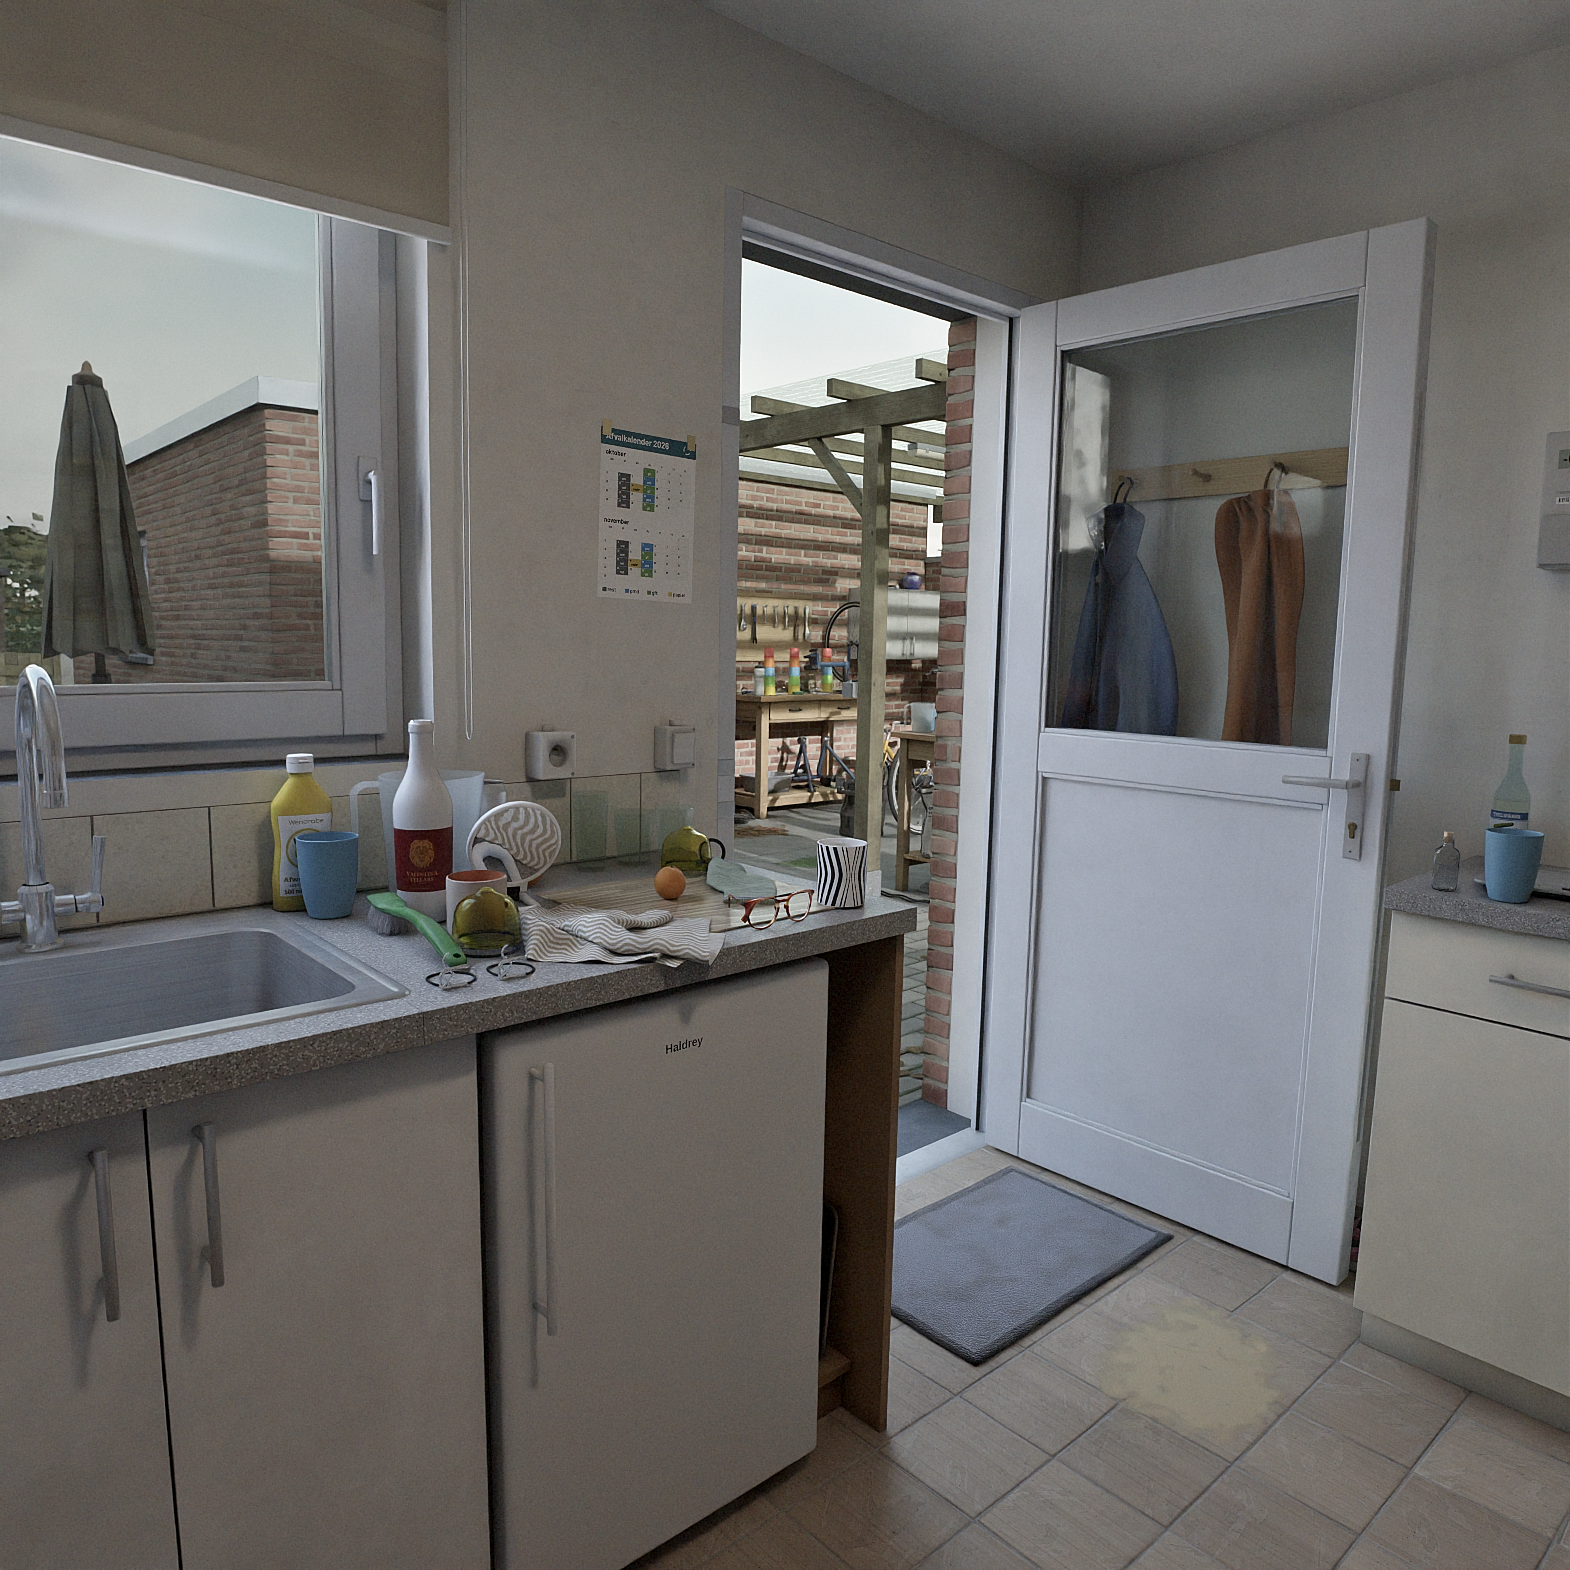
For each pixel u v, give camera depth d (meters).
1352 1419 1.898
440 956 1.422
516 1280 1.353
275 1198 1.162
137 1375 1.087
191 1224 1.108
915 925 1.743
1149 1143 2.585
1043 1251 2.425
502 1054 1.309
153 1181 1.080
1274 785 2.309
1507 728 2.212
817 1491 1.726
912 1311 2.198
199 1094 1.066
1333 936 2.242
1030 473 2.685
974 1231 2.505
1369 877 2.183
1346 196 2.360
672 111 2.002
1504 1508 1.690
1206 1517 1.678
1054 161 2.654
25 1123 0.970
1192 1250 2.446
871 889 5.782
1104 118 2.425
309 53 1.570
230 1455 1.156
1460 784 2.284
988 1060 2.998
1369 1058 2.255
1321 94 2.282
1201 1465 1.789
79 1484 1.060
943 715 3.096
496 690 1.898
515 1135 1.331
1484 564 2.221
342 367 1.763
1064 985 2.740
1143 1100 2.602
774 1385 1.675
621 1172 1.442
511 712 1.921
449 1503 1.339
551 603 1.950
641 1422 1.509
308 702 1.785
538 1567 1.419
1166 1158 2.551
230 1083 1.084
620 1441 1.488
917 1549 1.614
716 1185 1.554
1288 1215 2.349
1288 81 2.234
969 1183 2.744
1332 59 2.141
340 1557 1.250
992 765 2.905
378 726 1.866
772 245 2.253
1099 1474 1.768
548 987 1.314
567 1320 1.409
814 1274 1.708
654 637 2.101
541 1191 1.363
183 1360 1.115
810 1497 1.713
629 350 1.998
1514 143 2.121
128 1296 1.075
